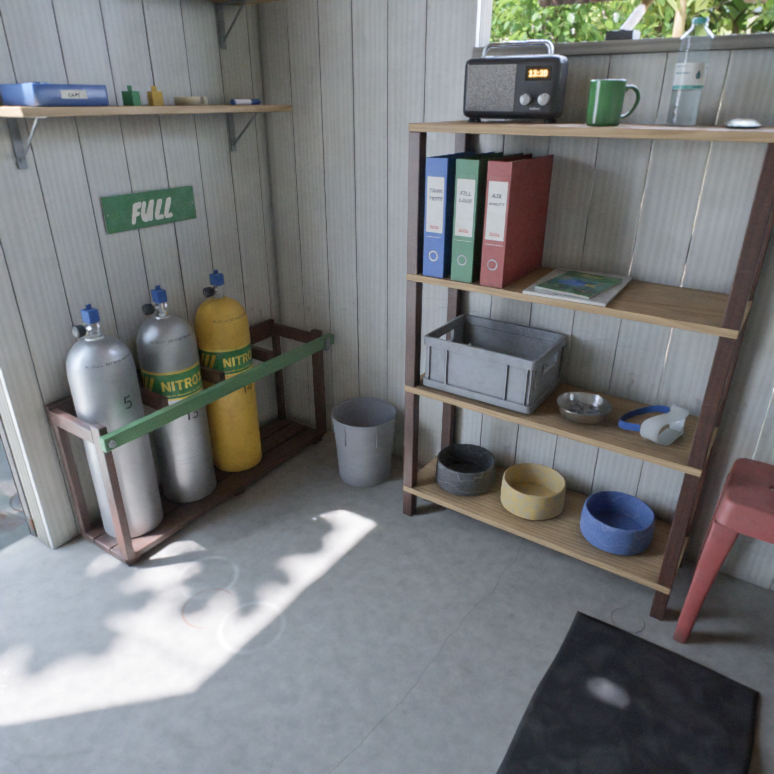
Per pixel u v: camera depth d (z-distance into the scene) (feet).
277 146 7.383
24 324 5.578
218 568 6.150
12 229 5.298
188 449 6.663
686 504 5.000
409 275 5.749
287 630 5.432
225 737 4.521
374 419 7.774
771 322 5.060
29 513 6.403
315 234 7.529
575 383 6.252
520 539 6.555
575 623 5.482
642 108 5.043
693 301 4.949
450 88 5.908
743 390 5.368
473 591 5.862
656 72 4.898
